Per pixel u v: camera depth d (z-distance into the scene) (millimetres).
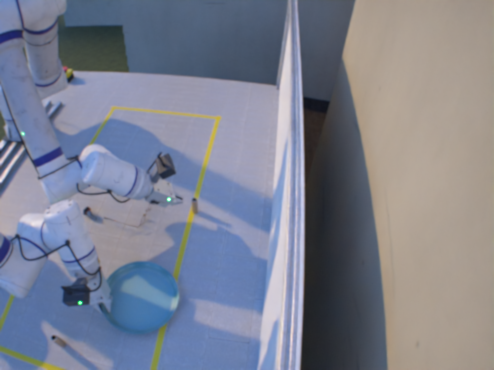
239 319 961
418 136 480
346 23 2430
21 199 1187
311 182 1490
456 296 319
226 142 1464
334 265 885
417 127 486
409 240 468
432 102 438
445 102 399
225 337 922
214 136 1486
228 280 1044
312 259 1203
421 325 381
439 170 405
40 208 1167
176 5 2498
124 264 1019
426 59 461
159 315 944
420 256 425
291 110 712
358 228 731
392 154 584
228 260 1091
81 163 975
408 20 533
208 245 1123
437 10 417
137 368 838
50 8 822
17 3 743
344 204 882
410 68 524
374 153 688
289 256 480
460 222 339
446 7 388
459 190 350
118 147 1408
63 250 784
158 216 1187
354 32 954
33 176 1270
